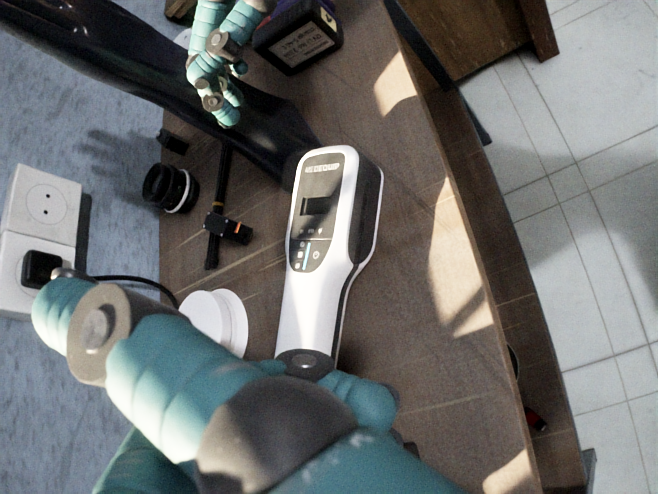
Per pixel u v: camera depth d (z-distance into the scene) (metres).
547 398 0.673
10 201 0.392
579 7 1.078
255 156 0.392
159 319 0.060
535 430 0.671
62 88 0.534
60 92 0.529
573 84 1.054
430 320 0.319
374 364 0.338
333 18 0.441
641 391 0.800
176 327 0.060
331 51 0.451
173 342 0.057
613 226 0.925
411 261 0.341
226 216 0.499
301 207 0.349
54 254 0.398
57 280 0.073
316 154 0.353
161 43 0.326
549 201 1.039
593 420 0.850
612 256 0.912
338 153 0.339
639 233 0.882
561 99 1.069
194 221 0.538
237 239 0.440
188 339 0.057
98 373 0.056
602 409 0.844
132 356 0.055
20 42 0.489
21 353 0.379
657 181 0.875
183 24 0.844
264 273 0.438
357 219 0.332
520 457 0.253
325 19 0.416
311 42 0.435
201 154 0.568
